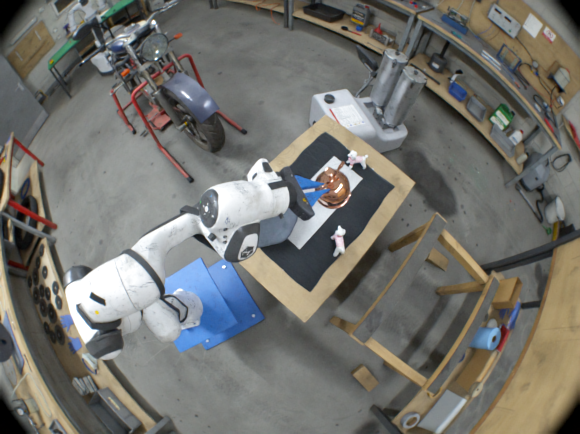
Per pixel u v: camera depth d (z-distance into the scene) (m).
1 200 0.774
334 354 1.326
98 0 1.192
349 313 1.410
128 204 1.617
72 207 1.604
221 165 1.717
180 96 1.119
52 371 0.797
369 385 1.233
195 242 1.538
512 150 1.535
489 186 1.715
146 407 1.115
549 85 0.871
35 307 1.095
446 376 0.736
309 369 1.294
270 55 2.145
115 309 0.319
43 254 1.268
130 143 1.802
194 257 1.507
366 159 1.103
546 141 1.308
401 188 1.060
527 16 0.561
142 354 1.269
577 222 1.241
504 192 1.703
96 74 2.279
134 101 1.194
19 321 0.510
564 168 1.195
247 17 2.493
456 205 1.646
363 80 2.039
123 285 0.334
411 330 1.362
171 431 1.056
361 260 1.515
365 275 1.485
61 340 1.043
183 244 1.532
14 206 0.911
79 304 0.319
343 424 1.146
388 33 2.020
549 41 0.536
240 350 1.327
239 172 1.699
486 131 1.606
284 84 1.988
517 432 0.197
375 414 1.071
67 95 2.206
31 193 1.462
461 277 1.466
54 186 1.679
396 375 1.261
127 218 1.582
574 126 0.819
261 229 0.892
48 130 1.983
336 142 1.127
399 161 1.751
